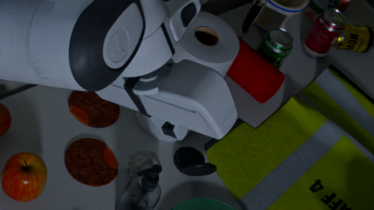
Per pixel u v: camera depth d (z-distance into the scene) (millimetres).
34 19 685
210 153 1430
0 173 1250
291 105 1570
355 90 1662
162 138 1410
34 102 1367
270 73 1493
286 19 1664
